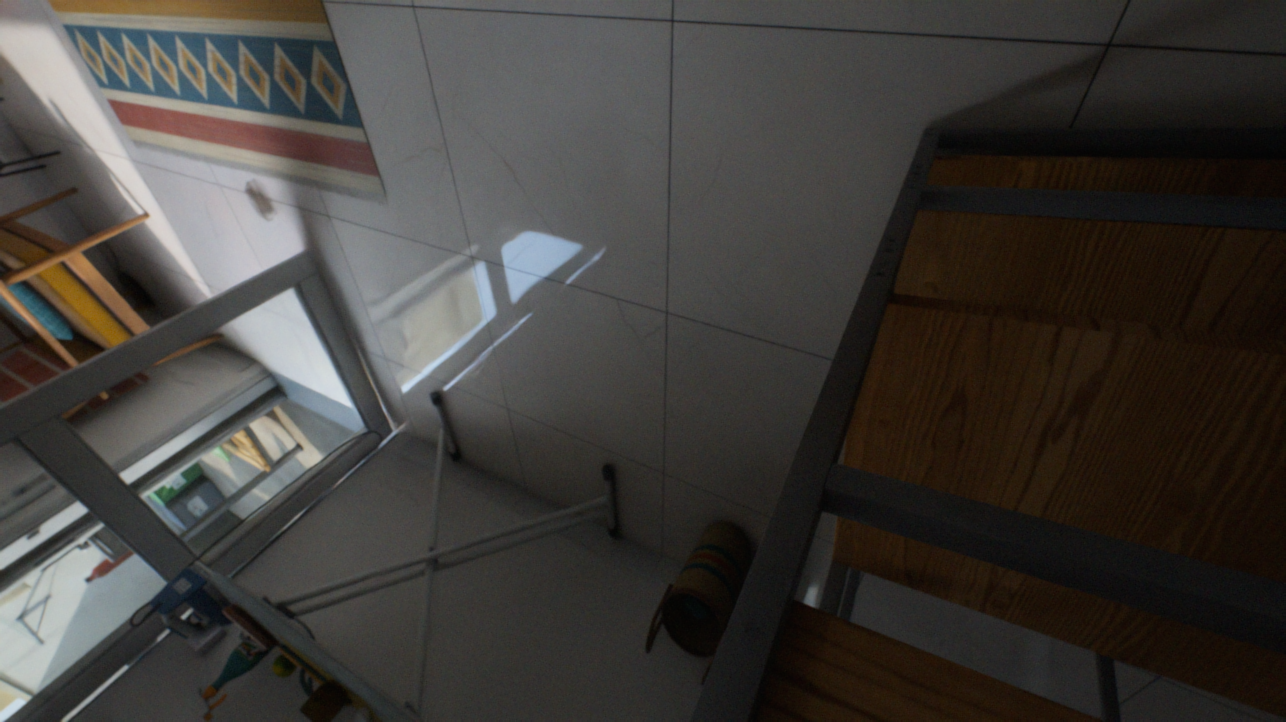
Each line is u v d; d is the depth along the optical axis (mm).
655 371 1437
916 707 253
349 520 2133
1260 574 494
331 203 1724
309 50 1381
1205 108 680
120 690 1685
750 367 1272
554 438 1873
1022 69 743
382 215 1630
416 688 1452
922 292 721
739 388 1326
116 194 2532
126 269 3077
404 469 2320
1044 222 611
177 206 2286
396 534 2079
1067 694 1373
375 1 1201
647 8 934
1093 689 1321
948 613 1417
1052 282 641
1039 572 288
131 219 2434
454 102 1254
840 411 379
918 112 829
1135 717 1306
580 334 1499
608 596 1868
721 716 240
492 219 1411
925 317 510
